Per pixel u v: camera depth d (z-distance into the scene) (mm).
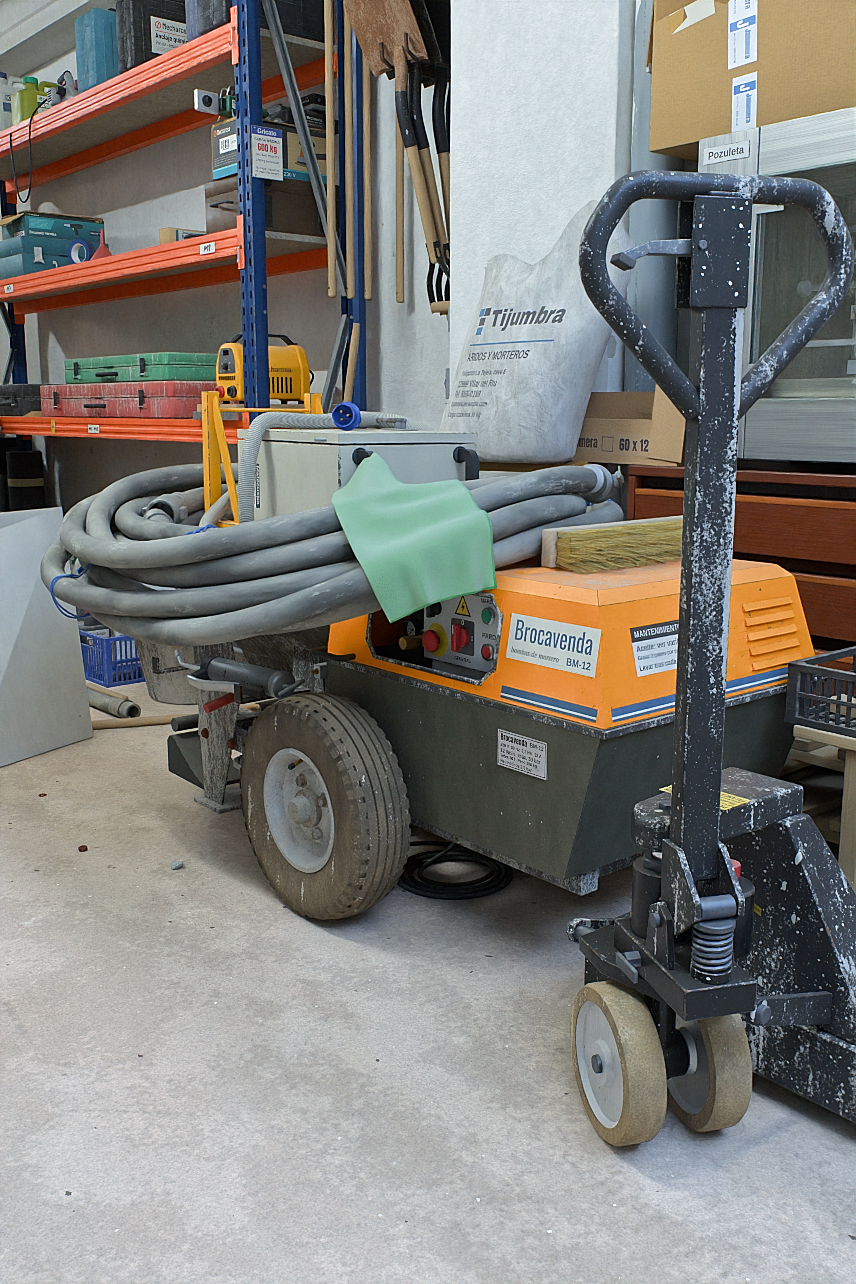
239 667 2441
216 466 2613
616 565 2009
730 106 2446
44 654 3234
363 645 2173
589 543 1951
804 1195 1416
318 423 2453
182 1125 1554
